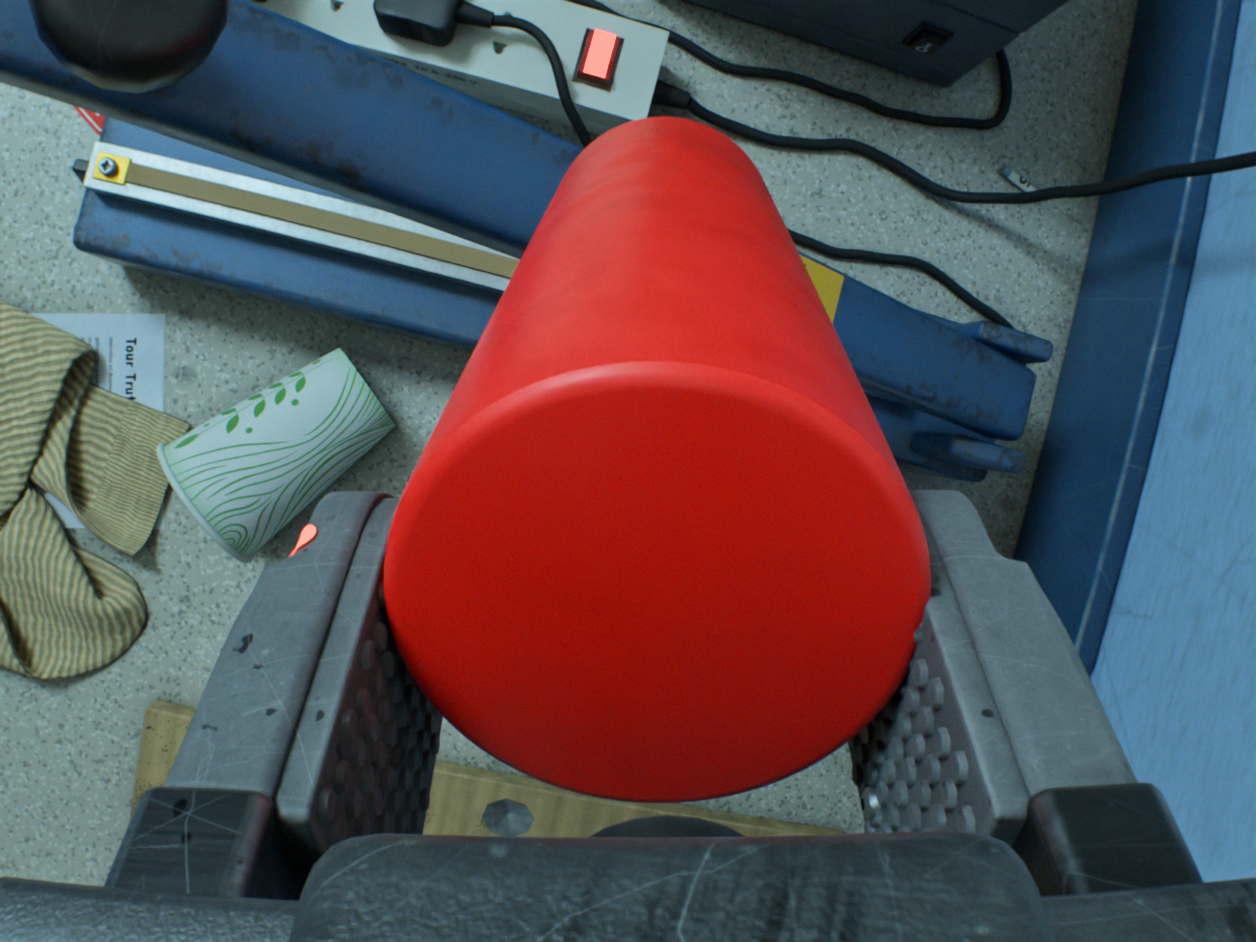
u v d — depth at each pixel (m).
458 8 0.455
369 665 0.086
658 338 0.082
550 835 0.536
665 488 0.082
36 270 0.491
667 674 0.093
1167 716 0.438
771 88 0.540
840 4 0.480
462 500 0.084
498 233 0.278
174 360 0.506
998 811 0.070
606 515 0.084
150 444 0.501
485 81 0.482
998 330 0.452
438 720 0.120
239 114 0.227
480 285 0.454
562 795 0.536
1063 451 0.552
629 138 0.188
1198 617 0.434
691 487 0.082
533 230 0.283
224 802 0.068
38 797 0.511
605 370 0.078
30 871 0.513
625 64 0.486
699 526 0.084
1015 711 0.076
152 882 0.062
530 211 0.281
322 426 0.463
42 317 0.493
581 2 0.516
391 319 0.463
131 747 0.517
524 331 0.095
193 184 0.428
